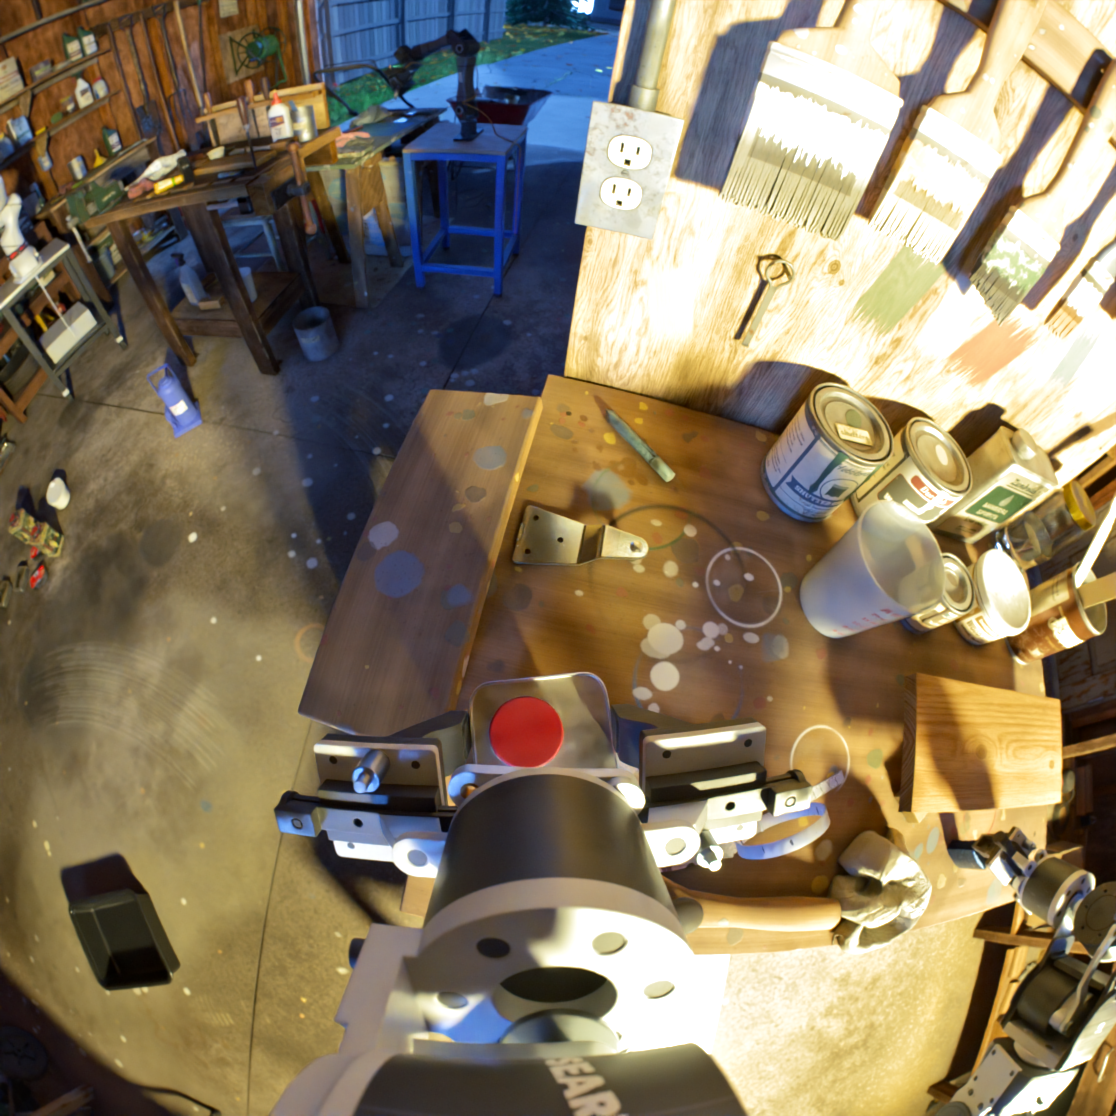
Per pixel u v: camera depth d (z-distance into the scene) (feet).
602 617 1.422
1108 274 0.625
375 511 1.310
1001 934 2.543
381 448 4.903
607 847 0.272
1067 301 0.781
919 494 1.427
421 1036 0.181
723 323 1.495
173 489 4.351
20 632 3.163
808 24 0.574
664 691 1.339
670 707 1.319
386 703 1.044
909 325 1.258
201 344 5.434
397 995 0.171
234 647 3.732
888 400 1.568
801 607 1.516
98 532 3.949
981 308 1.080
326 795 0.408
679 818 0.402
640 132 0.882
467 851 0.276
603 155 0.957
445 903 0.228
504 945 0.202
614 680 1.339
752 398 1.767
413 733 0.569
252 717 3.484
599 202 1.083
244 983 2.294
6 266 2.945
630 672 1.355
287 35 6.343
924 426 1.480
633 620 1.429
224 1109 1.379
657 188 1.014
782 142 0.768
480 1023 0.199
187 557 4.033
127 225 3.090
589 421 1.764
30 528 3.594
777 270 1.258
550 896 0.212
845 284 1.221
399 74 3.989
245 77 6.854
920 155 0.671
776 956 2.990
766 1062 2.397
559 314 6.263
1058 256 0.776
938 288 1.096
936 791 1.067
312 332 5.002
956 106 0.524
